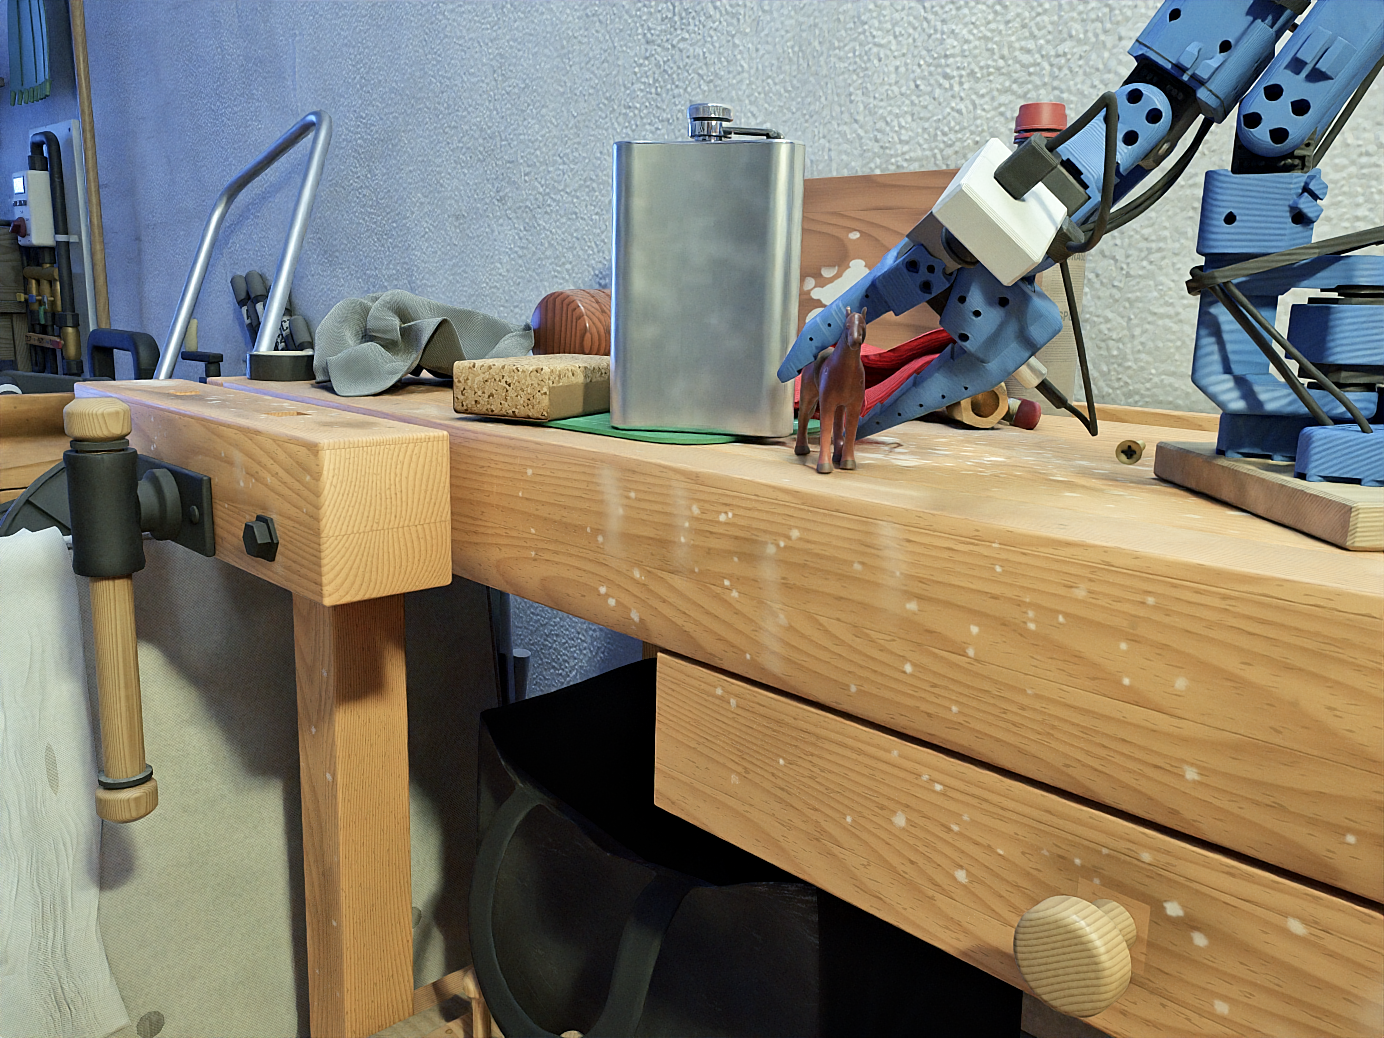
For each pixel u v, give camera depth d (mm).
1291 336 419
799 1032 632
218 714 905
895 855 436
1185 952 357
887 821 437
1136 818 368
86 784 839
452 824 1051
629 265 560
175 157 2101
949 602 402
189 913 892
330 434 561
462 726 1058
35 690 817
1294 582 319
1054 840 386
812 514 442
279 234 1837
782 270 544
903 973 689
